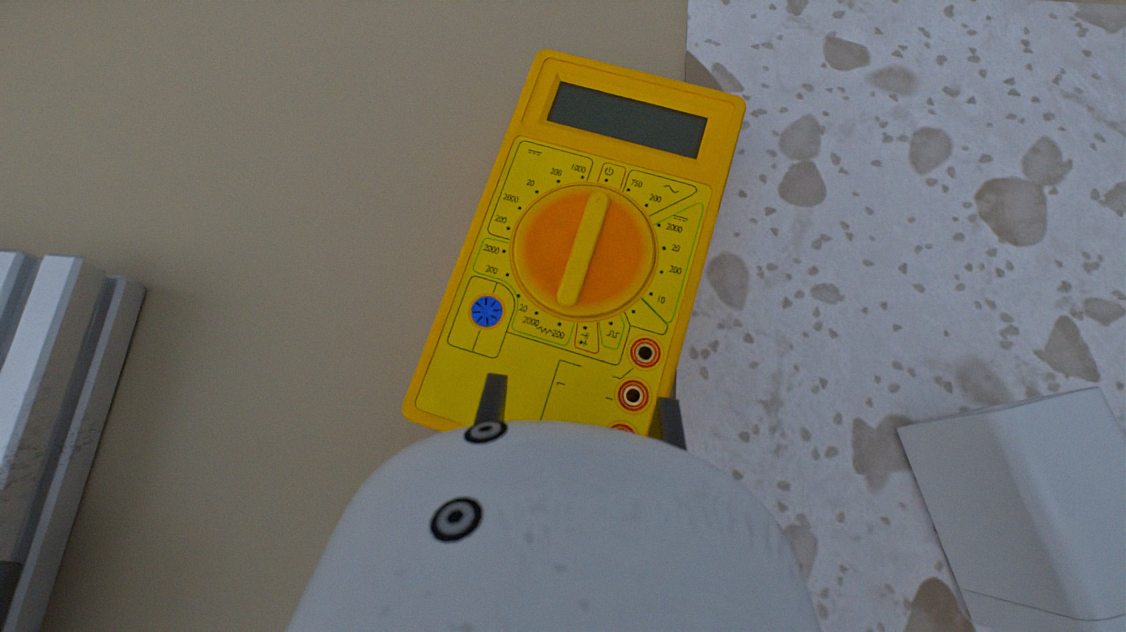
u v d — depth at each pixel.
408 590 0.065
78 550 0.176
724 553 0.073
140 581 0.173
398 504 0.078
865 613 0.165
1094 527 0.128
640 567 0.067
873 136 0.210
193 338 0.195
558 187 0.177
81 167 0.214
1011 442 0.135
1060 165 0.206
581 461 0.080
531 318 0.167
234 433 0.185
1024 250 0.196
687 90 0.184
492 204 0.177
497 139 0.215
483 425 0.089
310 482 0.181
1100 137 0.209
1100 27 0.222
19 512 0.159
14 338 0.164
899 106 0.214
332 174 0.212
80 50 0.230
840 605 0.166
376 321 0.195
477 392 0.162
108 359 0.185
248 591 0.172
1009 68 0.218
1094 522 0.128
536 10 0.232
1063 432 0.134
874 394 0.183
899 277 0.194
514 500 0.074
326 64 0.226
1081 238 0.197
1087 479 0.131
